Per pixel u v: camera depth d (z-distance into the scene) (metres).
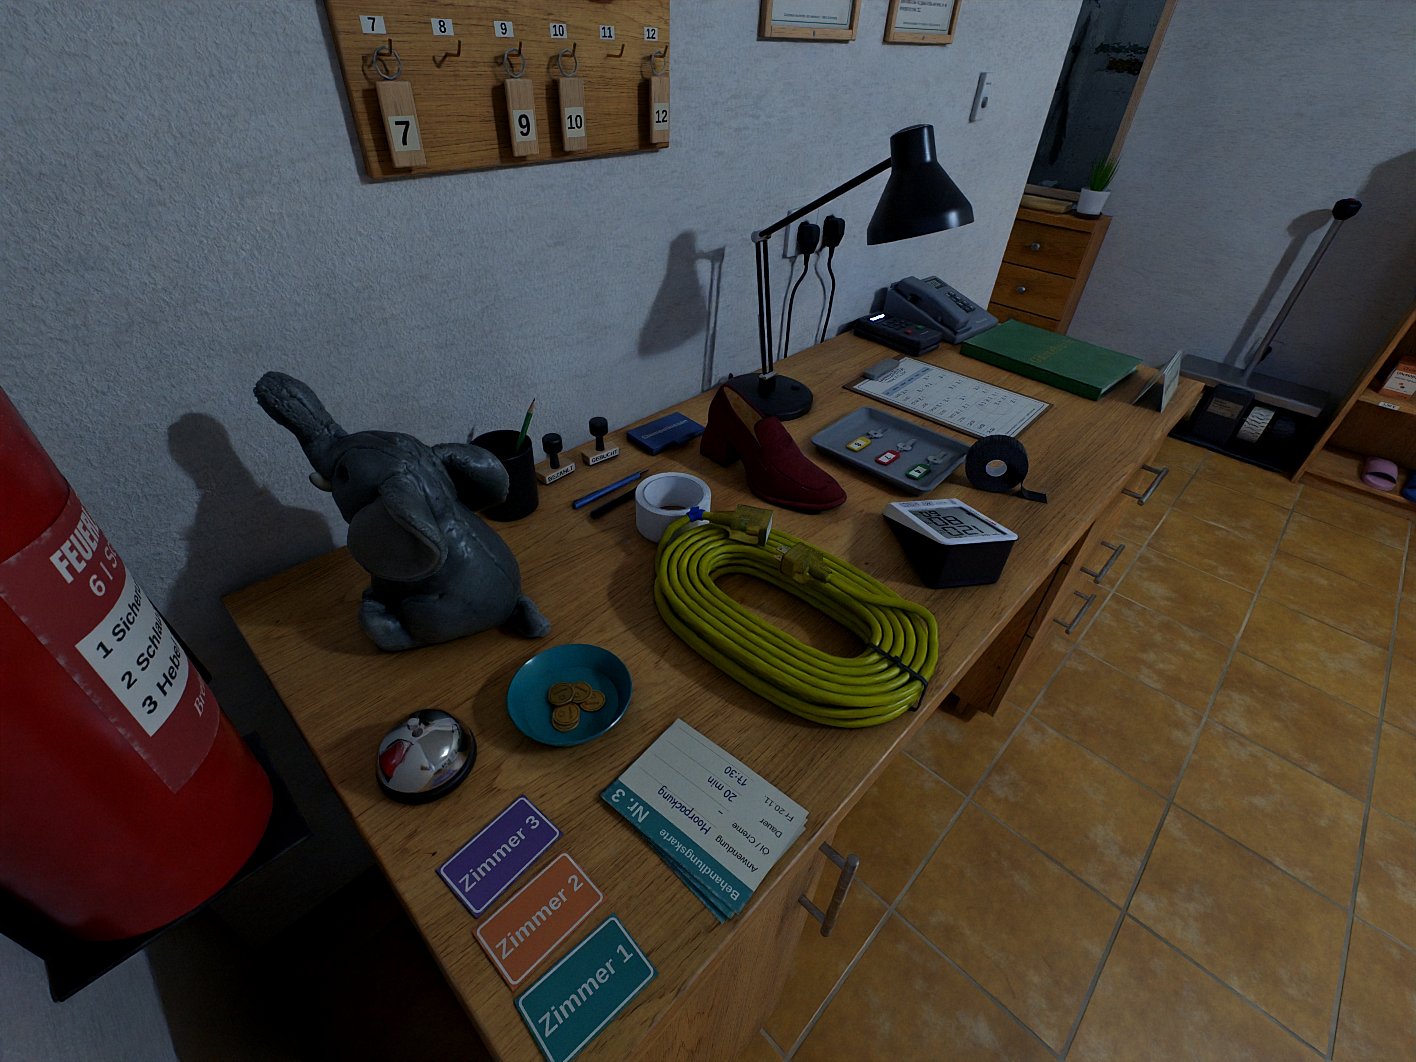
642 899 0.500
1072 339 1.406
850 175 1.249
